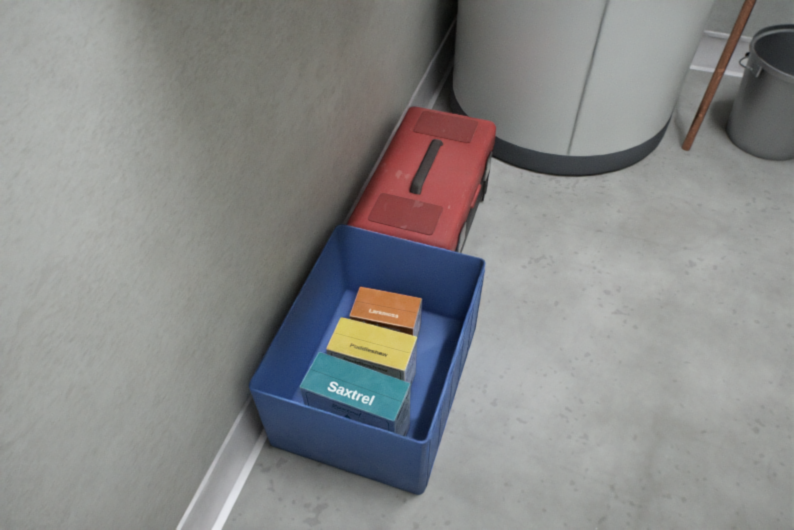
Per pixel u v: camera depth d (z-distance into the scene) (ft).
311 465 3.466
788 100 4.631
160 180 2.145
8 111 1.503
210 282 2.651
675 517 3.270
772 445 3.521
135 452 2.413
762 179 4.944
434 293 3.943
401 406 3.154
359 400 3.158
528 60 4.361
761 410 3.660
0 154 1.511
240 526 3.258
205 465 3.045
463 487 3.381
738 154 5.141
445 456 3.494
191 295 2.528
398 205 3.938
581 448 3.518
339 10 3.257
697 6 4.101
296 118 3.075
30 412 1.820
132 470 2.424
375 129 4.362
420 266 3.791
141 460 2.469
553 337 3.999
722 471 3.427
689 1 4.010
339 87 3.521
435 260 3.704
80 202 1.807
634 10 3.934
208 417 2.948
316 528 3.248
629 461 3.467
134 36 1.853
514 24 4.250
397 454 3.027
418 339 3.978
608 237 4.555
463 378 3.812
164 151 2.127
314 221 3.658
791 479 3.395
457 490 3.370
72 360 1.939
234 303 2.918
